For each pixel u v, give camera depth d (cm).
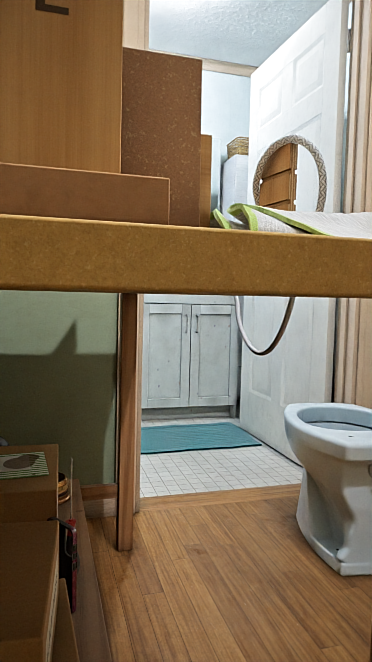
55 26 22.7
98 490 146.1
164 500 184.4
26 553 59.1
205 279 21.3
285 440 238.3
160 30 305.7
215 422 302.1
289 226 29.7
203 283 21.3
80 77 23.1
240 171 324.3
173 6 279.9
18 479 100.6
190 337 301.4
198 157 33.1
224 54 333.9
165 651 107.1
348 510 137.6
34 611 48.4
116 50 23.5
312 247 22.6
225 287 21.6
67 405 165.9
